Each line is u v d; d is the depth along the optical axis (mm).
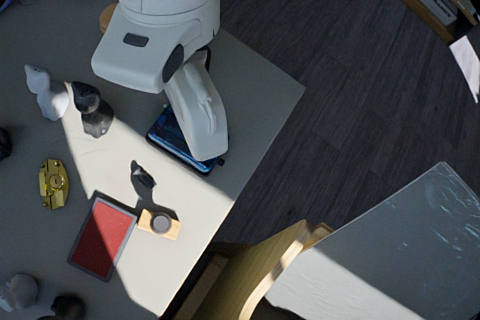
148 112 488
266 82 548
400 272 498
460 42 1907
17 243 401
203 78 314
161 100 497
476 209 367
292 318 736
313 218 1344
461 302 493
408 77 1653
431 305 527
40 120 444
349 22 1622
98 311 413
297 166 1373
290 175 1357
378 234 462
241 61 544
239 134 517
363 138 1487
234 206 1273
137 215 455
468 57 1897
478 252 407
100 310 414
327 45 1547
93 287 419
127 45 256
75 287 412
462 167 1641
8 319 367
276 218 1305
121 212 439
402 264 484
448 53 1821
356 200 1412
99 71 261
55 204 425
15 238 402
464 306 497
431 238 428
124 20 262
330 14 1600
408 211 415
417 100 1636
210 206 483
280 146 1372
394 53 1663
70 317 356
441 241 424
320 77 1495
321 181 1387
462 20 1733
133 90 489
